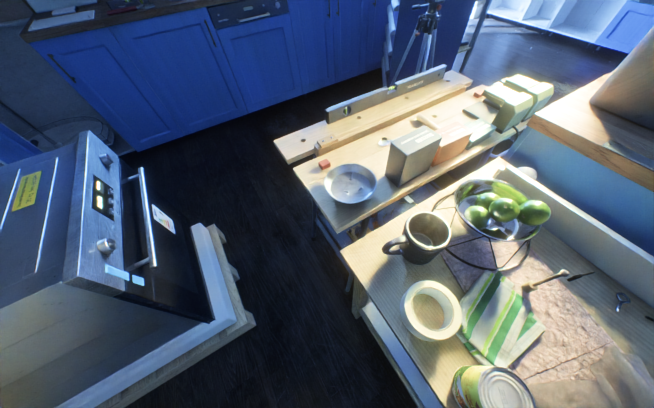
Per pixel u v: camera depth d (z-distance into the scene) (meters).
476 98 0.895
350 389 1.015
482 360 0.418
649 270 0.442
